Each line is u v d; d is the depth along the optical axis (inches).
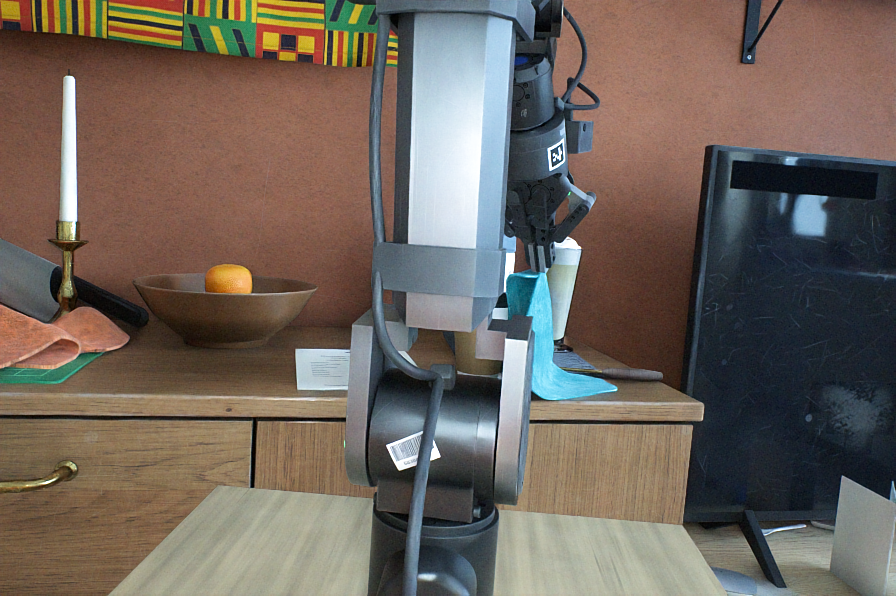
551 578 17.90
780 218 39.88
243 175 42.81
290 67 42.57
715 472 41.07
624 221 47.76
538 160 25.33
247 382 29.00
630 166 47.37
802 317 40.91
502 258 12.32
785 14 48.13
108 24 37.35
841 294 41.21
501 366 32.34
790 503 42.29
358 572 17.56
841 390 41.96
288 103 42.80
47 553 26.35
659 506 30.95
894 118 50.66
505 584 17.45
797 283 40.58
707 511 41.28
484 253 11.88
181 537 18.79
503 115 11.57
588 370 34.02
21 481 24.39
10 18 36.51
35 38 39.84
